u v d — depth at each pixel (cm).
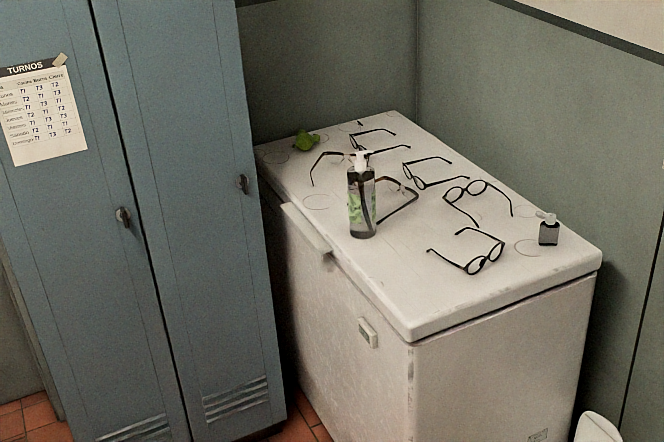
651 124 157.9
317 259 188.8
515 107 199.7
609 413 199.8
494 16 196.9
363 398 186.4
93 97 152.2
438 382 159.8
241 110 168.8
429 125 245.0
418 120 250.9
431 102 239.6
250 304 197.2
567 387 184.6
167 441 207.2
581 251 164.9
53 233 162.4
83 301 173.9
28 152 151.4
